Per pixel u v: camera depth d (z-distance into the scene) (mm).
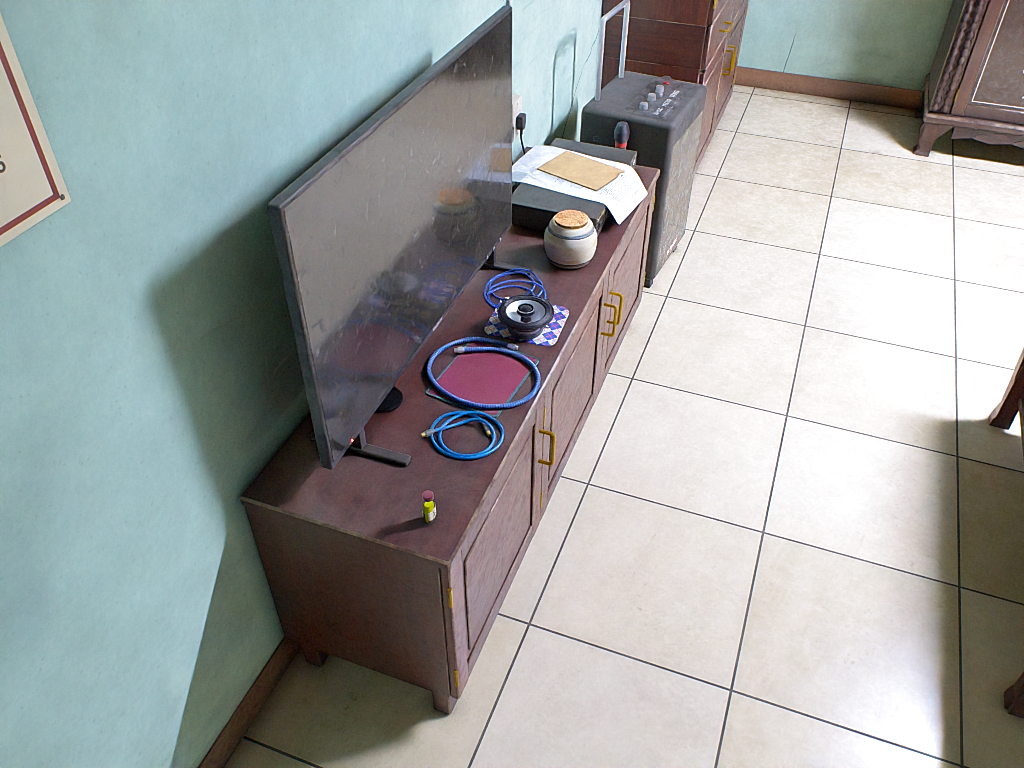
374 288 1598
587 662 2047
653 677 2018
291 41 1472
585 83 3293
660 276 3278
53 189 1064
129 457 1334
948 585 2214
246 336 1555
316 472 1695
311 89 1563
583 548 2302
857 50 4355
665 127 2772
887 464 2537
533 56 2658
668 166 2857
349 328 1542
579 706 1963
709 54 3268
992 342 2974
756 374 2844
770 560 2273
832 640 2093
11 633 1190
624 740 1903
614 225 2404
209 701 1740
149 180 1233
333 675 2021
